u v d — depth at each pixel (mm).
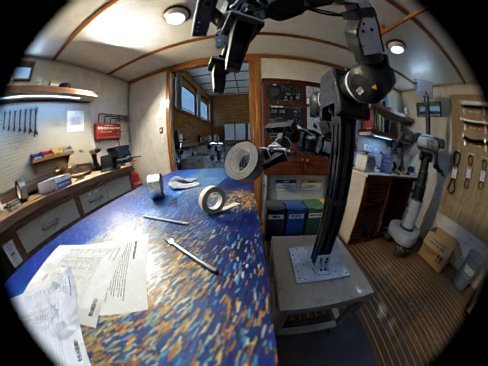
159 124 1417
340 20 414
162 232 316
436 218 724
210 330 118
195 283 188
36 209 202
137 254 232
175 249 261
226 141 5564
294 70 1169
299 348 442
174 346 89
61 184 369
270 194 1638
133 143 1493
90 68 580
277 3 103
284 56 1104
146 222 356
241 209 438
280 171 1423
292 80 1120
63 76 334
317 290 424
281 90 1171
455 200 447
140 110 1354
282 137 469
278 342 501
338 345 389
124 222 345
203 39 800
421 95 491
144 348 74
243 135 5427
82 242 222
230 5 117
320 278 467
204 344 99
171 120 1430
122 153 743
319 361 333
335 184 414
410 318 282
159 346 84
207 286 184
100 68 674
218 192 412
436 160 640
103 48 450
